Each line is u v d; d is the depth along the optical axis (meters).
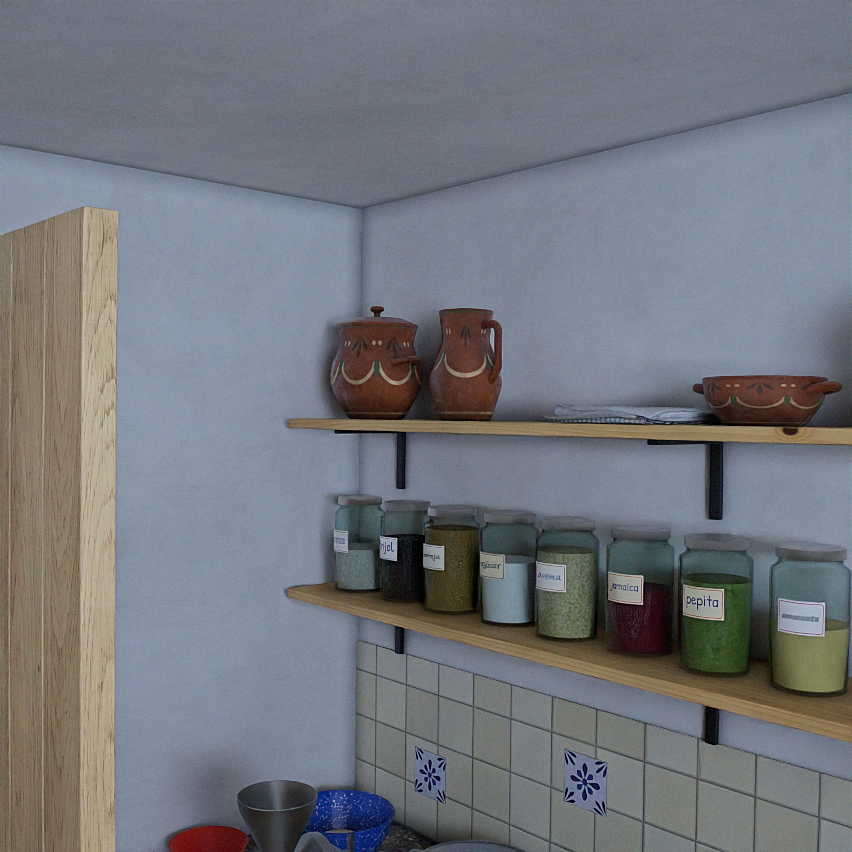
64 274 1.053
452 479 2.149
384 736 2.314
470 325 1.889
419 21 1.239
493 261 2.057
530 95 1.524
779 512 1.573
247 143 1.814
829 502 1.511
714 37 1.277
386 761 2.308
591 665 1.556
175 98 1.553
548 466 1.942
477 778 2.080
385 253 2.325
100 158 1.926
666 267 1.736
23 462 1.133
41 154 1.878
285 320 2.253
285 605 2.261
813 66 1.375
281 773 2.258
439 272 2.183
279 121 1.675
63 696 1.053
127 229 1.996
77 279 1.029
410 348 2.111
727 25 1.236
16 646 1.149
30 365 1.119
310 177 2.074
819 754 1.519
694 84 1.461
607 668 1.532
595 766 1.843
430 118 1.650
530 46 1.320
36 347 1.107
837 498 1.501
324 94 1.530
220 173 2.045
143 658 2.030
